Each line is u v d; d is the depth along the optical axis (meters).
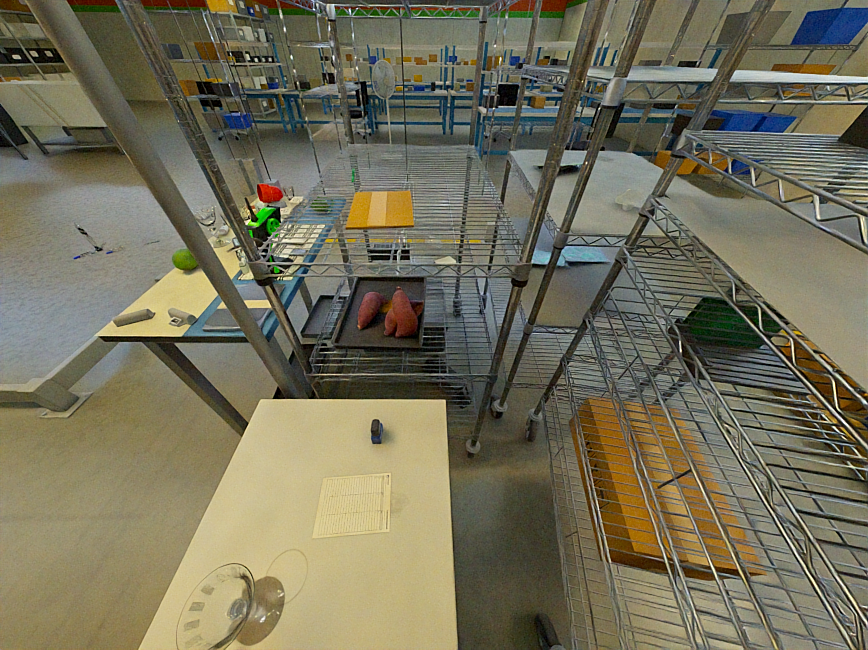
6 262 2.550
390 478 0.612
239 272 0.972
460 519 1.169
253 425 0.697
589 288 1.147
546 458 1.348
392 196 0.839
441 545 0.530
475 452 1.232
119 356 1.779
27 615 0.965
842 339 0.319
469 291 2.292
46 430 1.431
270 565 0.508
